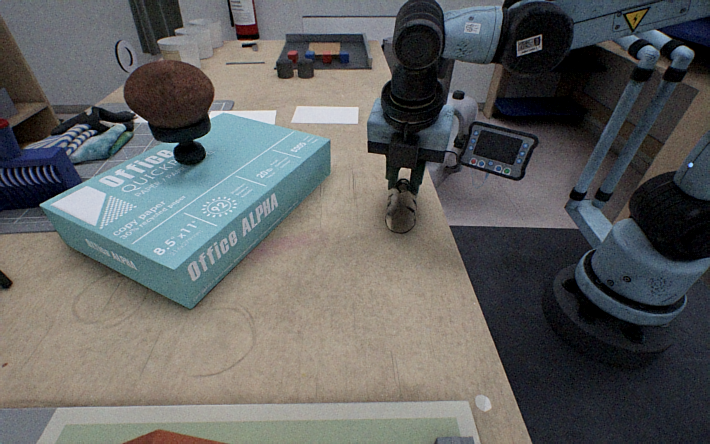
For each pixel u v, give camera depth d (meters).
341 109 0.767
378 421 0.250
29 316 0.354
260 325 0.346
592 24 0.309
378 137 0.414
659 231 0.384
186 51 0.938
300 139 0.522
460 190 1.933
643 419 0.428
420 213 0.484
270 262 0.412
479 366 0.314
